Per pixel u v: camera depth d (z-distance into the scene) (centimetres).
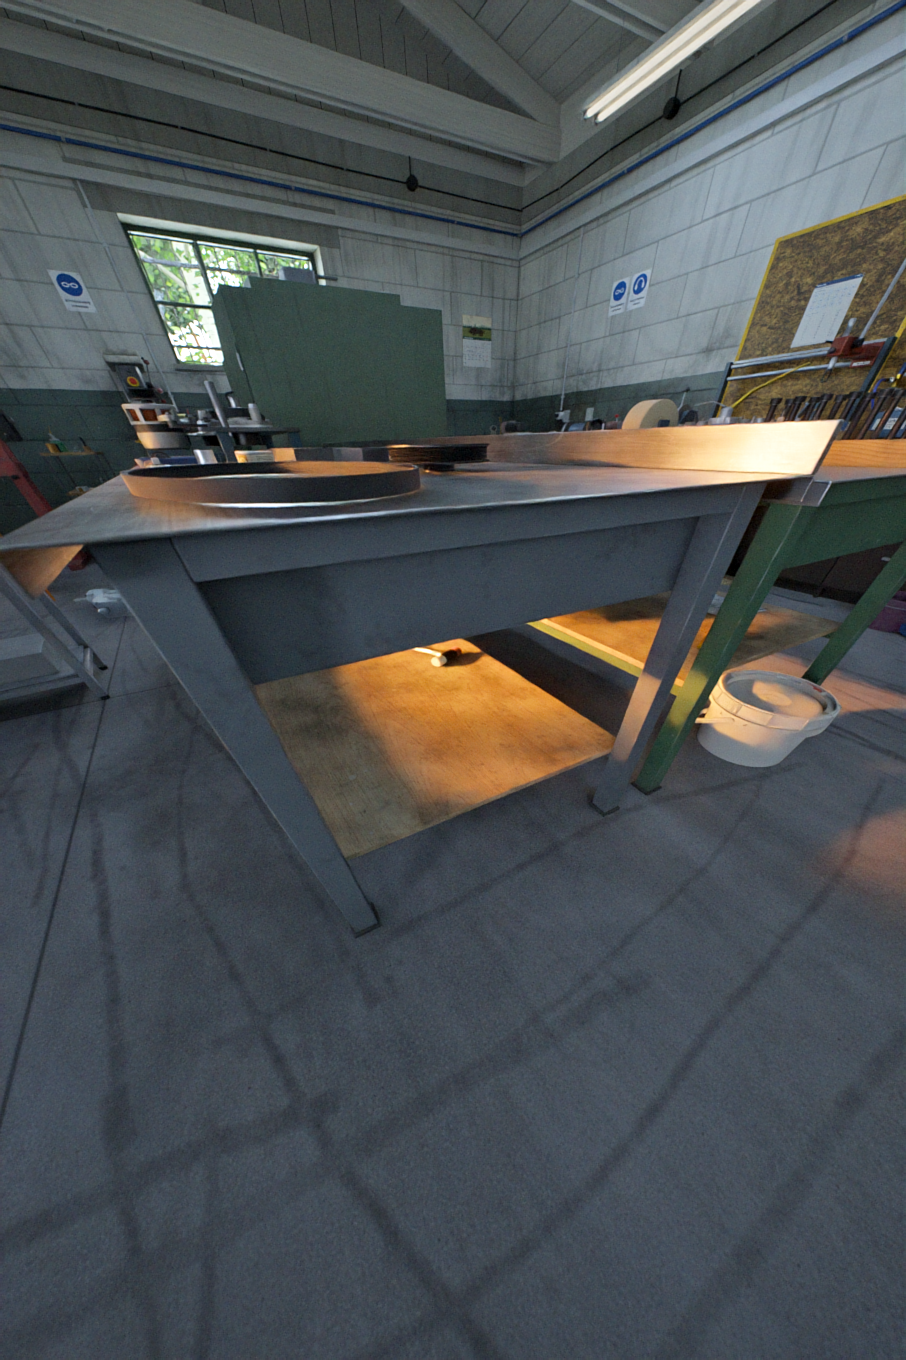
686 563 53.9
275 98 249.5
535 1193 47.5
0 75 208.4
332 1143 51.2
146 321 280.2
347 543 28.8
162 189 248.6
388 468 49.2
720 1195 47.1
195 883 82.2
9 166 223.0
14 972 68.7
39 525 23.6
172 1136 52.0
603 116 220.4
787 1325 40.2
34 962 70.0
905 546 85.0
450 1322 40.6
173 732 126.2
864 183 189.5
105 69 220.2
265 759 37.7
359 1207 46.9
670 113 232.5
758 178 216.8
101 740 123.4
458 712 94.6
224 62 214.7
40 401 280.8
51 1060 58.7
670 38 180.0
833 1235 44.6
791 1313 40.7
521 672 155.1
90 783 107.5
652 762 94.4
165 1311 41.4
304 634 35.8
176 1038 60.6
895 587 89.4
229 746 34.9
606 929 73.0
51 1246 45.0
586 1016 62.0
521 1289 42.2
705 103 222.0
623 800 99.1
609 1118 52.7
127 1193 48.1
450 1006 63.5
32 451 293.4
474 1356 39.1
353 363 173.5
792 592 228.8
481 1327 40.4
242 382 169.9
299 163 268.1
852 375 215.1
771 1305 41.1
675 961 68.3
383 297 173.3
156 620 26.2
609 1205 46.7
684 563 54.2
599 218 287.8
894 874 81.1
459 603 41.5
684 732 85.4
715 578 53.6
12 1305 41.9
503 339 385.1
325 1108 53.9
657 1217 45.9
